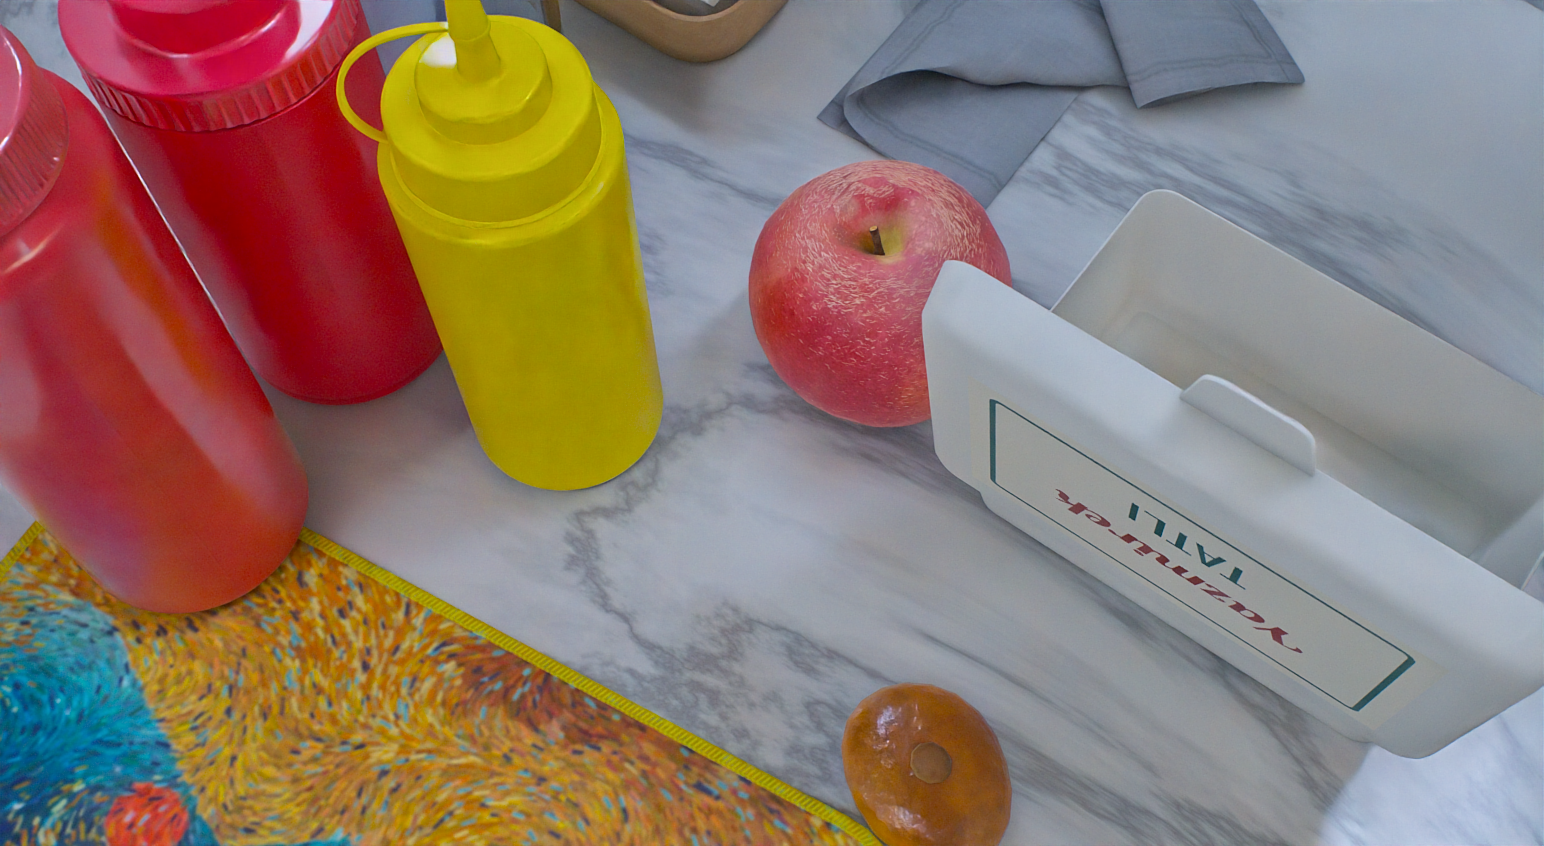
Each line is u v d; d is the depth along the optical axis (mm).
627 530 522
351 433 539
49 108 355
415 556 519
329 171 446
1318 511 351
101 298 377
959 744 474
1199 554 393
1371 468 530
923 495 528
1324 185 582
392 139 394
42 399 388
